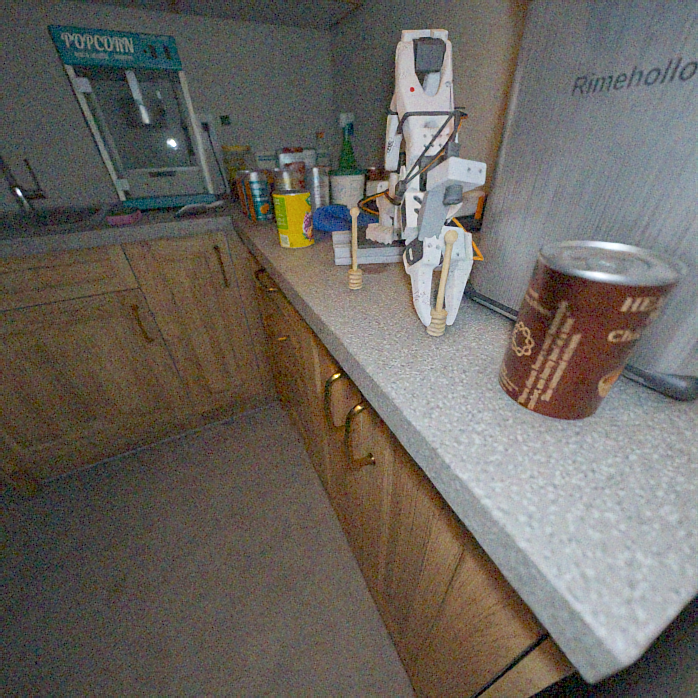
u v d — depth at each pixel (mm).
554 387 218
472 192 666
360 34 1106
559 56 238
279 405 1533
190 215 967
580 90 232
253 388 1355
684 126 191
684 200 199
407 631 567
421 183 335
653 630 134
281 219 607
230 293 1100
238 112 1275
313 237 651
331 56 1314
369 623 832
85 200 1204
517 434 222
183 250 967
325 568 942
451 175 245
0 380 928
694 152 190
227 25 1137
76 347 972
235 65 1200
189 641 813
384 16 978
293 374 969
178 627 837
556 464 201
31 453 1074
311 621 839
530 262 304
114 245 884
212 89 1205
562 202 264
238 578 927
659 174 206
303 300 432
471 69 764
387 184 545
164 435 1348
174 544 1011
